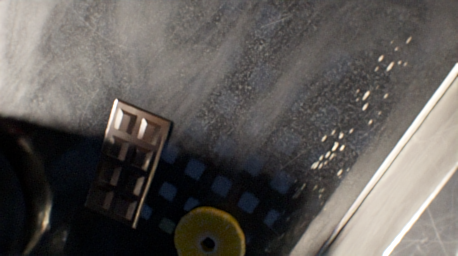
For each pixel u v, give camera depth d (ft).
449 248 1.159
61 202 1.848
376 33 1.489
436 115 1.432
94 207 1.809
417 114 1.517
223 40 1.587
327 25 1.512
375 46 1.497
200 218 1.711
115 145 1.721
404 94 1.512
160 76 1.658
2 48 1.754
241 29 1.568
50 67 1.733
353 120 1.560
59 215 1.862
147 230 1.800
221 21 1.575
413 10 1.453
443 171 1.158
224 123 1.649
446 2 1.431
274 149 1.634
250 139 1.643
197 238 1.729
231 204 1.710
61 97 1.750
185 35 1.609
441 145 1.263
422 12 1.450
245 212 1.706
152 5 1.609
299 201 1.657
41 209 1.873
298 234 1.684
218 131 1.660
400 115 1.528
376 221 1.383
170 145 1.706
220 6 1.565
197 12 1.584
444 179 1.129
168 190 1.747
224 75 1.612
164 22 1.614
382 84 1.518
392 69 1.502
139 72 1.670
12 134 1.825
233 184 1.691
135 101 1.696
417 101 1.508
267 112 1.611
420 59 1.480
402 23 1.467
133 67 1.670
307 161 1.621
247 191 1.687
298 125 1.600
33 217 1.888
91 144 1.768
